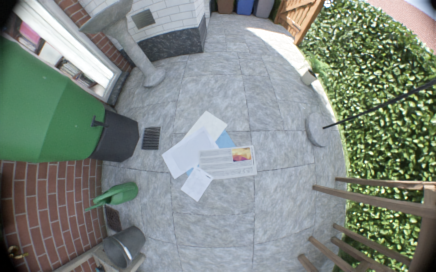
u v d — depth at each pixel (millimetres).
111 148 421
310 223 484
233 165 607
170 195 548
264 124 680
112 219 441
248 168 603
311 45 864
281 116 703
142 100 728
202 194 558
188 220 508
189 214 521
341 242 315
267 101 731
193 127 665
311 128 625
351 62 436
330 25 463
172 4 367
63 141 137
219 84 764
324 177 578
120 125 482
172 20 499
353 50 374
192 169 596
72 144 179
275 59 897
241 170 599
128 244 292
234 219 518
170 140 640
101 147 354
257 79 791
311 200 535
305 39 874
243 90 752
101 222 387
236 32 1068
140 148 619
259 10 1244
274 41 1040
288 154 627
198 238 474
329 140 603
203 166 602
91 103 264
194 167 599
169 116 686
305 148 639
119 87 713
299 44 1009
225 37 1009
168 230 478
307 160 615
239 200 552
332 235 422
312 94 783
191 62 846
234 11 1446
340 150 636
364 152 445
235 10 1413
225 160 614
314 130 617
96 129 297
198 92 741
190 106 707
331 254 222
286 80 808
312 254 390
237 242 470
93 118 248
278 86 780
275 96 751
